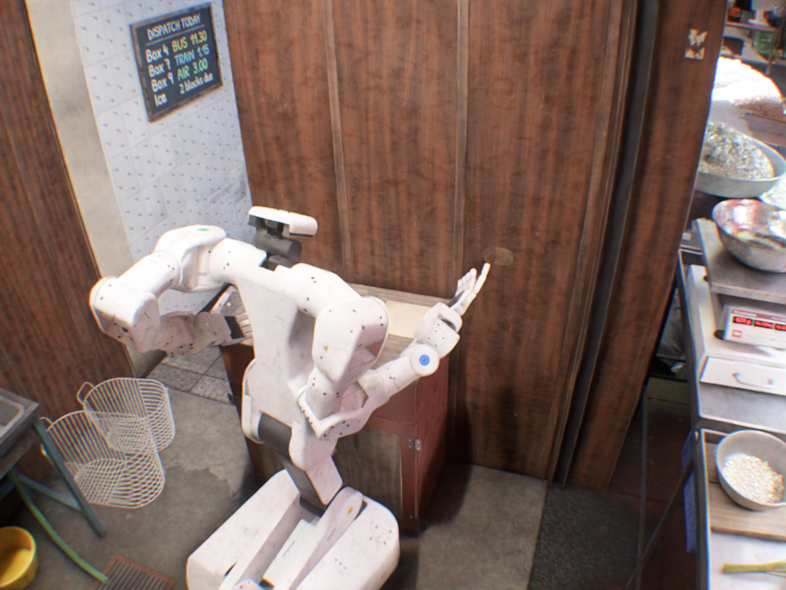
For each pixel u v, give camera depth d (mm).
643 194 1598
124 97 2566
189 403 2833
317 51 1682
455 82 1605
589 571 2012
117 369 2844
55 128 2202
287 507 1773
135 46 2535
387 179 1851
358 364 1231
